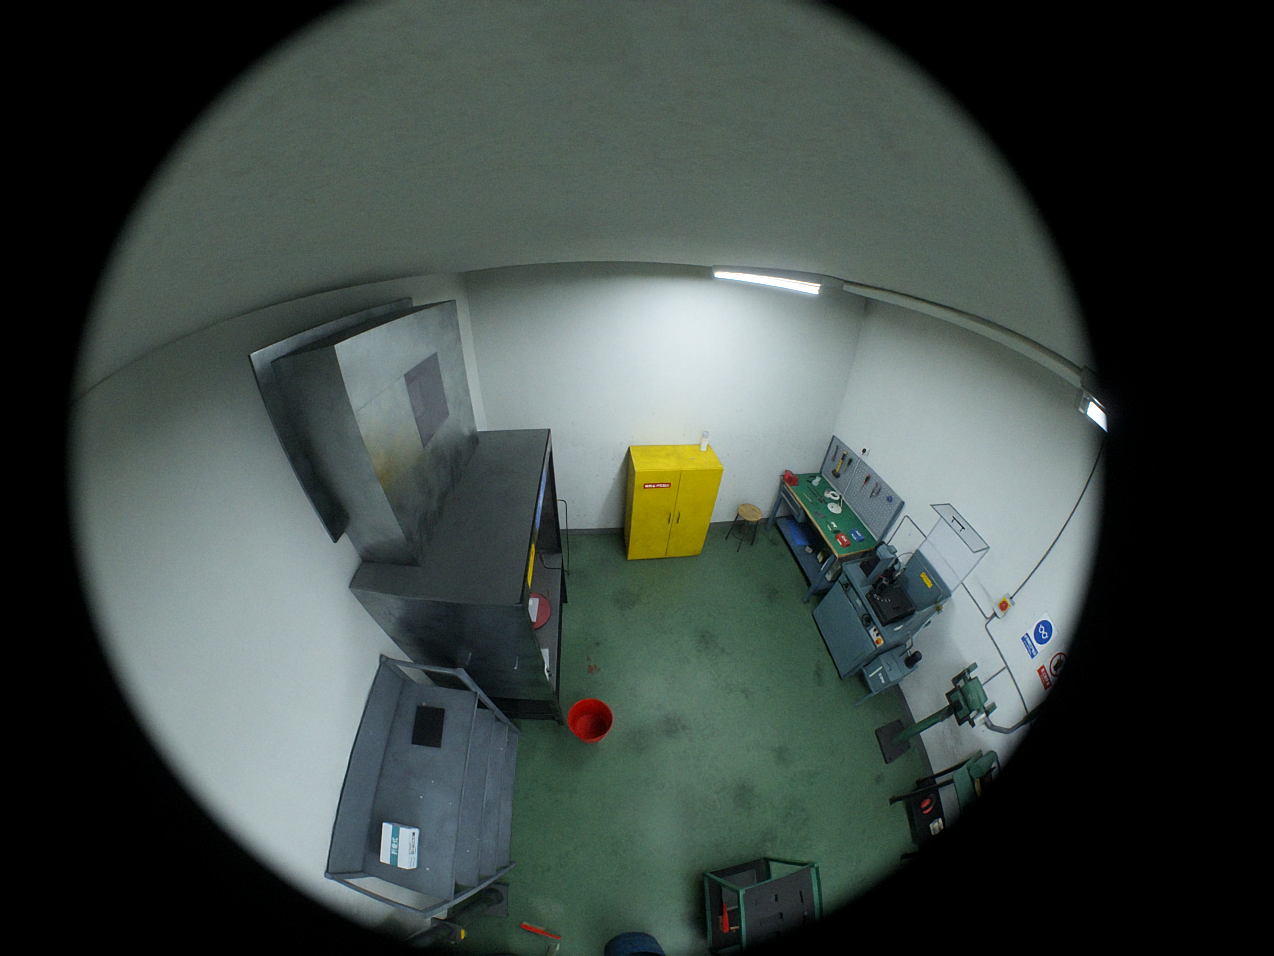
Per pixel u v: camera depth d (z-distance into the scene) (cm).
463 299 240.9
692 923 59.0
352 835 51.3
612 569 350.7
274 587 68.9
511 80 5.8
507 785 149.7
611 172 16.8
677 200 23.8
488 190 19.2
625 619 296.2
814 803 120.7
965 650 115.3
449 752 100.9
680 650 263.0
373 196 14.4
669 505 314.5
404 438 110.8
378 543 110.2
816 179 11.8
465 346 253.2
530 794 158.8
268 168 5.9
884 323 218.9
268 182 6.9
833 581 283.3
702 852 111.0
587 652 267.3
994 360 108.7
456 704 121.6
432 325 129.9
